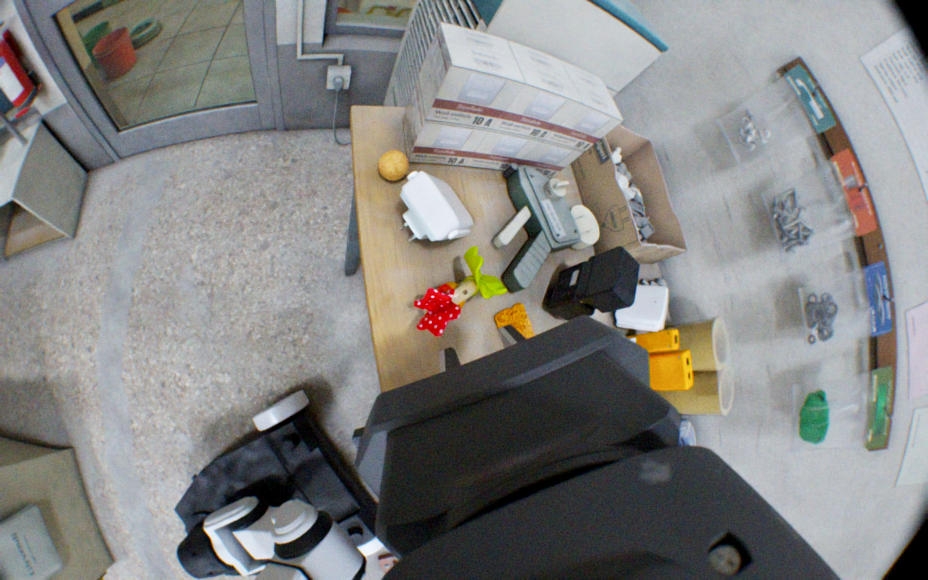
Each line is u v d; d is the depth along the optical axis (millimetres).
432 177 326
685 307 530
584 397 75
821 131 162
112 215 766
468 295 311
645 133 554
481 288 316
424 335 359
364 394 1035
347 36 828
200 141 980
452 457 73
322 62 842
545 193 422
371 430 95
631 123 582
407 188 318
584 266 371
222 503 628
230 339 905
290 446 699
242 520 522
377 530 59
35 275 509
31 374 421
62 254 614
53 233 568
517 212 430
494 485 52
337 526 450
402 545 58
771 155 293
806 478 204
